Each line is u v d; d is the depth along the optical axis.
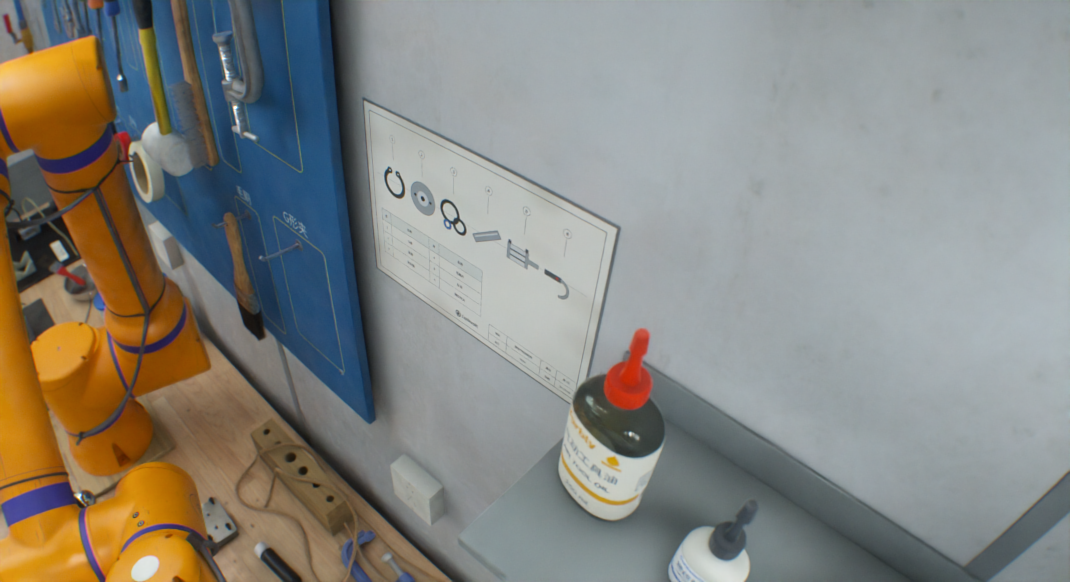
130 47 0.899
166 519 0.573
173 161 0.826
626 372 0.377
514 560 0.427
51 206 1.723
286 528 1.150
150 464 0.642
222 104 0.745
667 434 0.515
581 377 0.583
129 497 0.595
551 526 0.448
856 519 0.436
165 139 0.823
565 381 0.602
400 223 0.657
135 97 0.992
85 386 1.038
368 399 0.897
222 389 1.374
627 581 0.420
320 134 0.616
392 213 0.658
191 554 0.520
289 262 0.834
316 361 0.954
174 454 1.236
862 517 0.431
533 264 0.548
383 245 0.703
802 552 0.440
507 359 0.650
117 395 1.088
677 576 0.405
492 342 0.653
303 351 0.973
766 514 0.464
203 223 1.027
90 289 1.553
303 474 1.174
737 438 0.482
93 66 0.657
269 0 0.560
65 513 0.566
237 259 0.870
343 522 1.153
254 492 1.197
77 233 0.820
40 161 0.709
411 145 0.578
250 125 0.717
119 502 0.588
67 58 0.642
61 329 1.067
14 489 0.536
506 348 0.641
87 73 0.655
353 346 0.822
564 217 0.495
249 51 0.566
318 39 0.539
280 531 1.143
